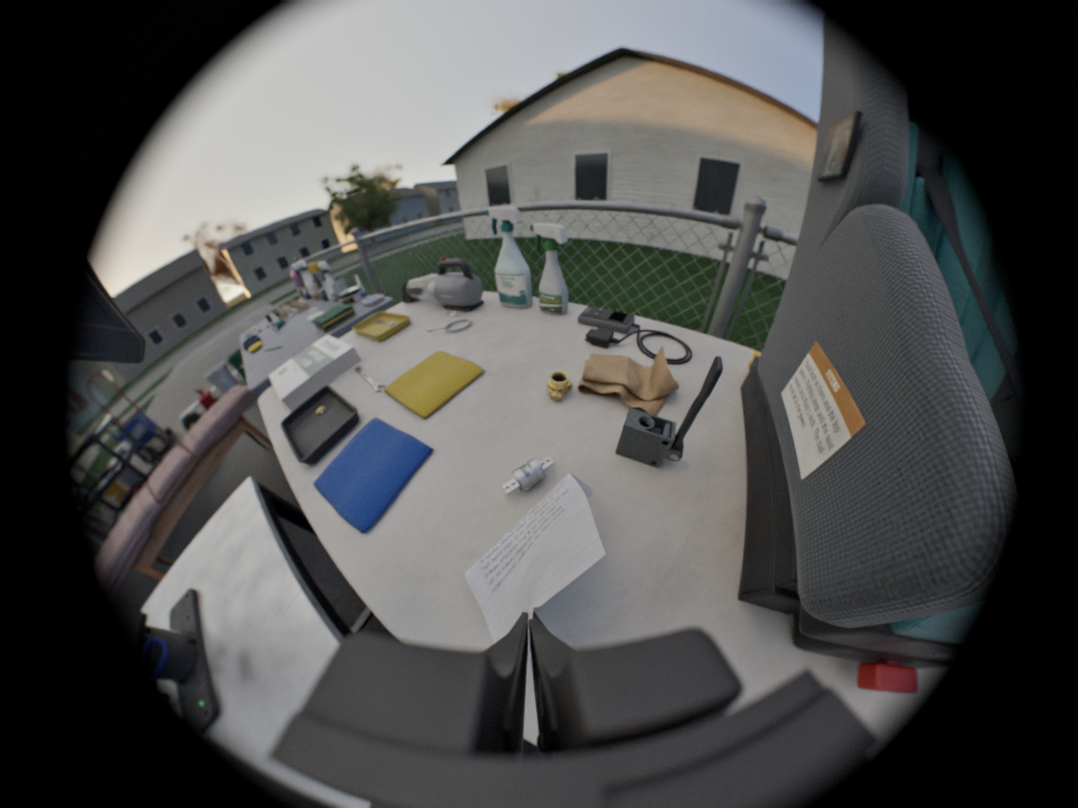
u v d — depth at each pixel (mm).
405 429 354
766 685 106
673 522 238
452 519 254
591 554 97
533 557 159
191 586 127
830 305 119
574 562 102
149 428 984
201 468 658
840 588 58
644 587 194
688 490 263
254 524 217
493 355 487
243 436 1321
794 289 178
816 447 113
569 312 620
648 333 516
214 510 838
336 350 493
